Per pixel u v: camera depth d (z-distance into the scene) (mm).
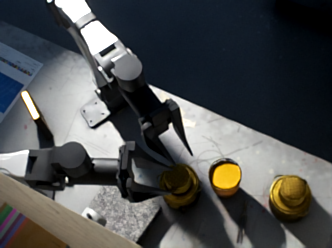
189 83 2788
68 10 1435
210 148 1709
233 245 1592
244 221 1610
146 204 1623
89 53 1596
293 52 2785
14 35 1948
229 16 2906
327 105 2659
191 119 1752
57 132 1789
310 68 2742
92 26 1406
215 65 2809
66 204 1696
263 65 2777
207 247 1598
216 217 1627
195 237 1613
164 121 1317
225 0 2945
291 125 2643
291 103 2684
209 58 2827
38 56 1905
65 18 1479
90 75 1853
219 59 2819
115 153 1739
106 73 1358
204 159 1698
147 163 1299
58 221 1155
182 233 1621
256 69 2774
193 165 1695
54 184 1271
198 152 1708
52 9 1470
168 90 2787
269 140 1696
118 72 1274
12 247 1129
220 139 1716
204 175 1679
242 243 1591
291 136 2623
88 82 1844
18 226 1144
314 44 2788
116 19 2980
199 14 2932
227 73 2784
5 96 1861
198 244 1604
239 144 1703
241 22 2884
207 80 2783
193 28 2904
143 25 2947
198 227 1622
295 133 2626
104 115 1780
